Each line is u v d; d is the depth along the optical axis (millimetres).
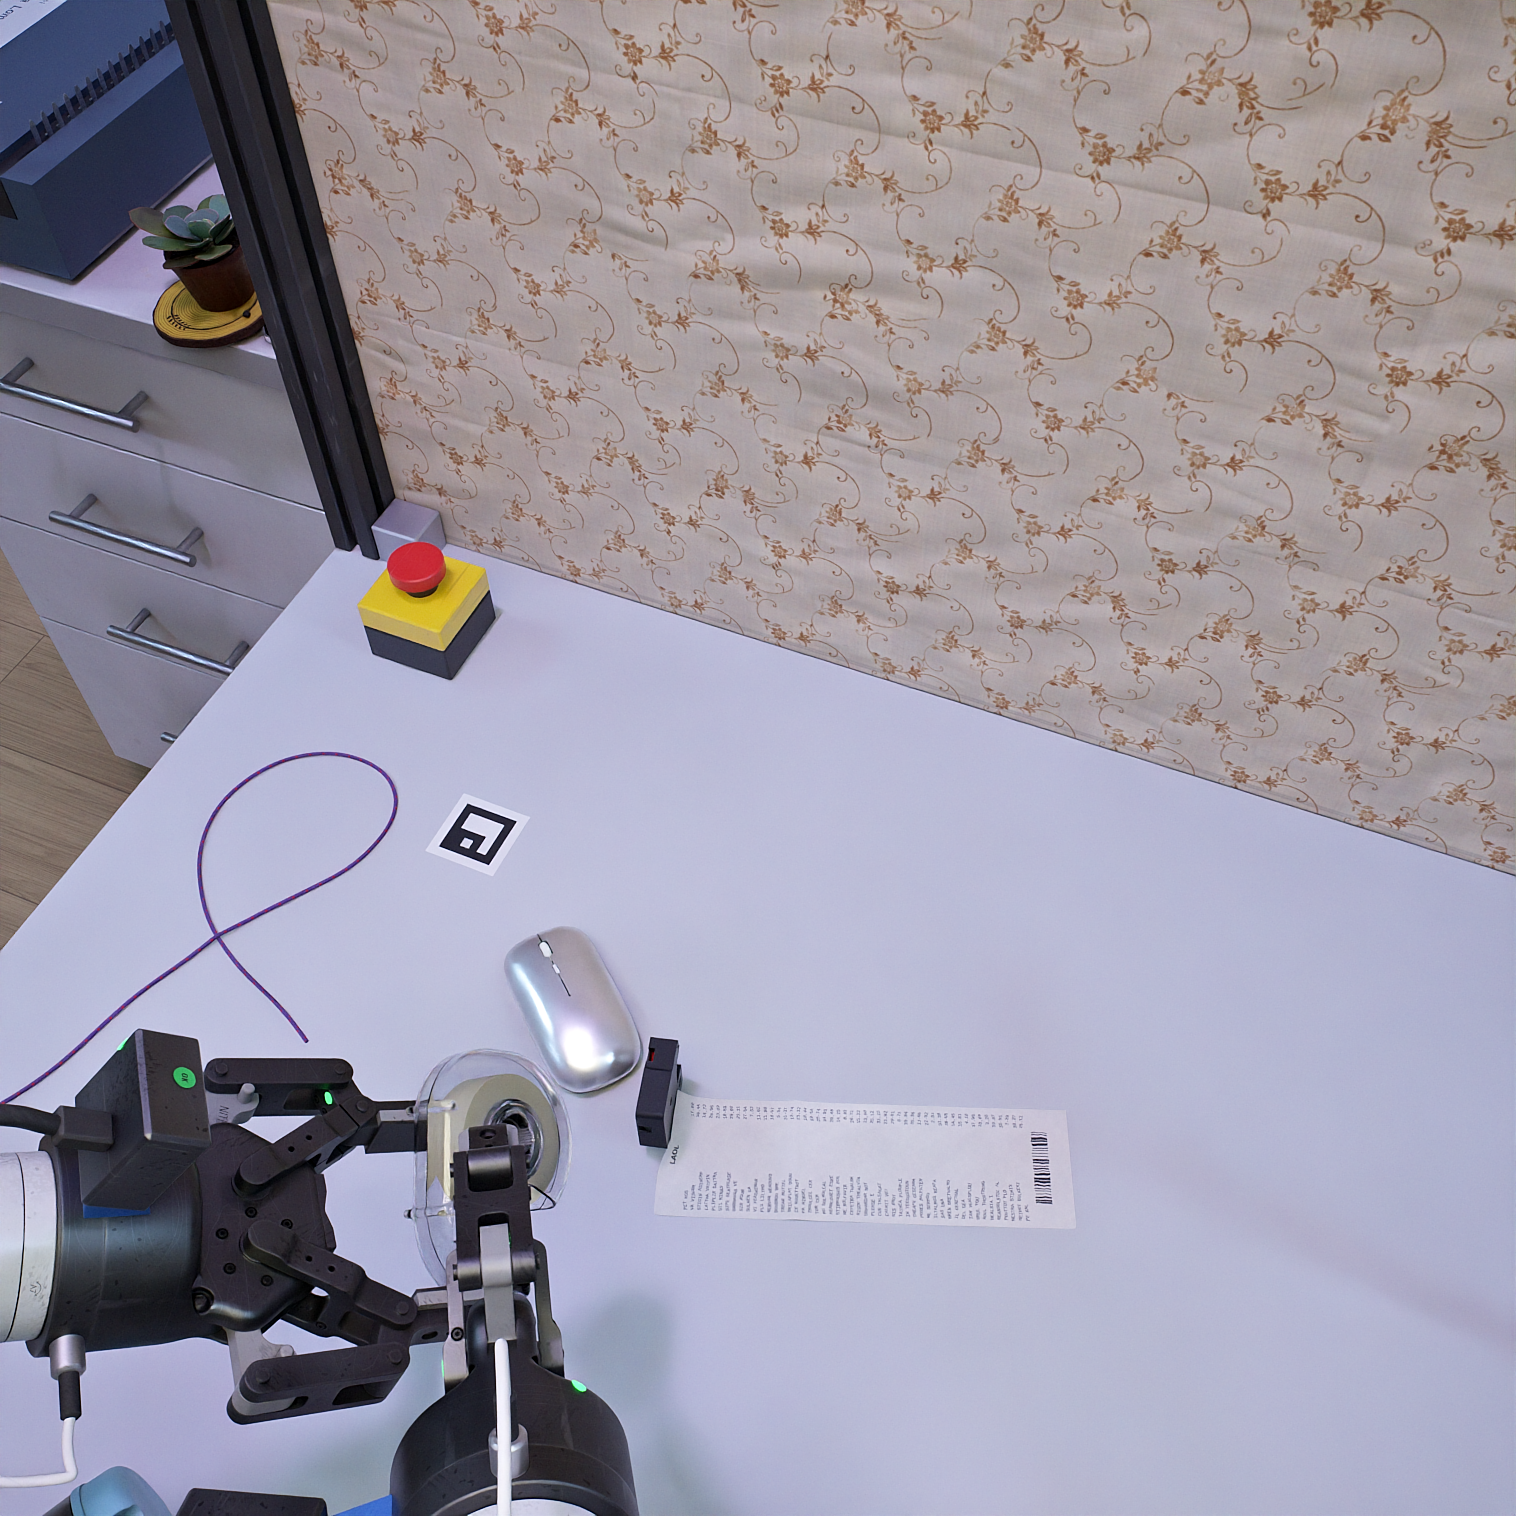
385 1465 784
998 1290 835
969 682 1074
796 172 824
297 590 1518
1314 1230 853
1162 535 907
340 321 1045
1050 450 894
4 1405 804
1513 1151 880
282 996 954
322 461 1122
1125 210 763
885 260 843
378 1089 914
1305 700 958
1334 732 968
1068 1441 787
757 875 1005
